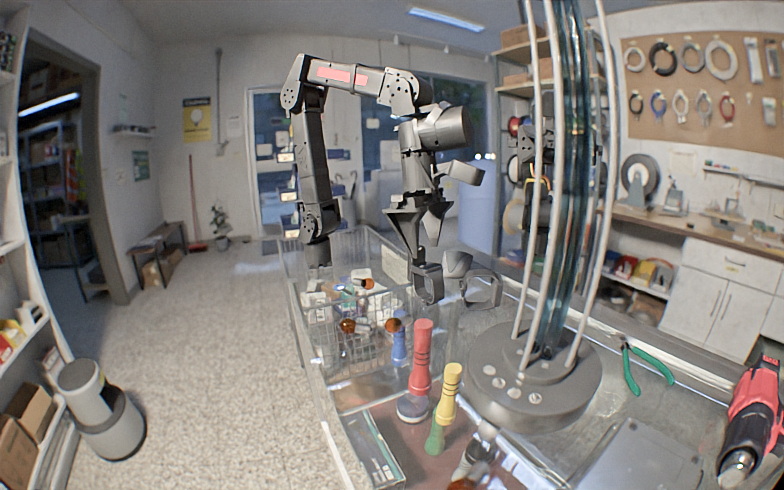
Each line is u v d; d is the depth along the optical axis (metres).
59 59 0.832
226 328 1.684
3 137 0.356
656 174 1.110
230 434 0.849
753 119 0.476
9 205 0.433
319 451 0.843
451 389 0.392
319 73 0.489
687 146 1.013
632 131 1.398
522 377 0.209
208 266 2.726
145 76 2.384
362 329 0.357
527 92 2.030
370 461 0.437
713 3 0.492
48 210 2.080
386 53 4.049
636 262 1.161
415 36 3.760
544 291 0.197
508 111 5.339
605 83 1.316
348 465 0.483
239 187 3.492
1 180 0.389
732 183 0.703
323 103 0.575
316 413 1.062
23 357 0.347
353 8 2.821
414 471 0.460
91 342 1.105
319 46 3.612
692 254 0.735
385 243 3.466
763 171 0.456
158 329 1.509
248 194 3.560
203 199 3.296
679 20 0.807
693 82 0.858
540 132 0.223
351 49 3.813
